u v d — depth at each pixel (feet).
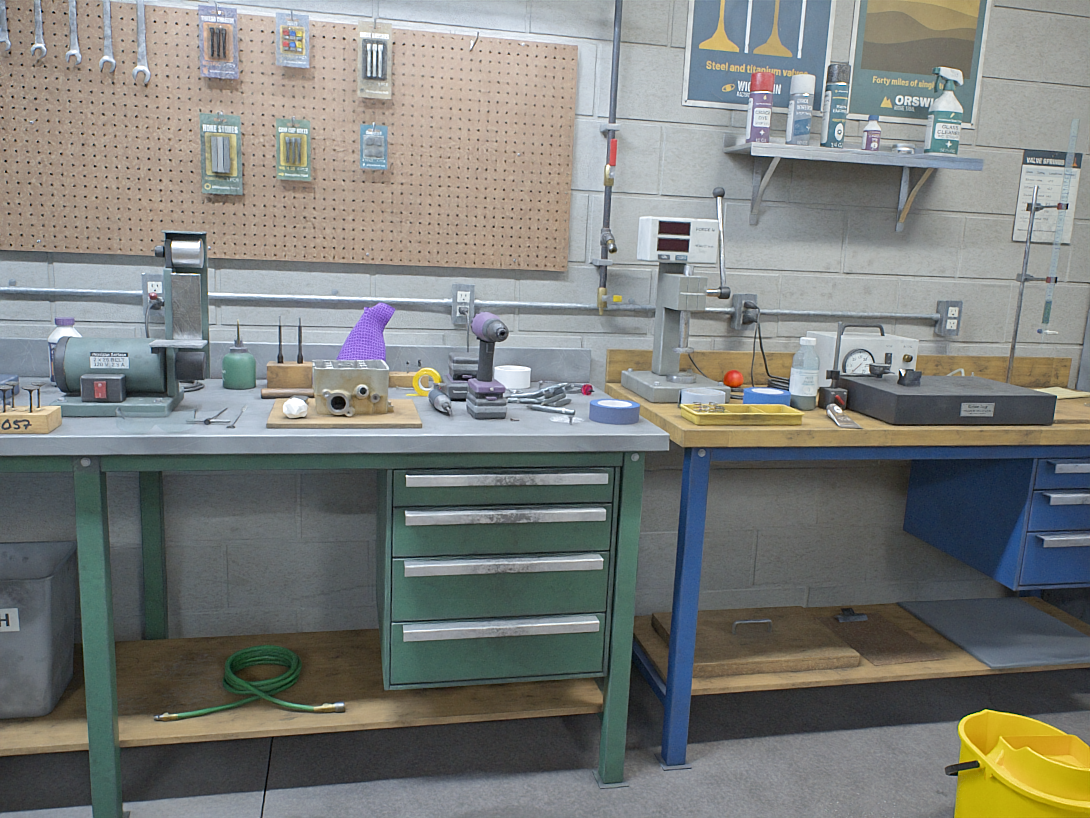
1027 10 9.037
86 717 6.716
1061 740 6.365
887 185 9.073
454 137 8.006
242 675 7.446
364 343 7.730
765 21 8.467
